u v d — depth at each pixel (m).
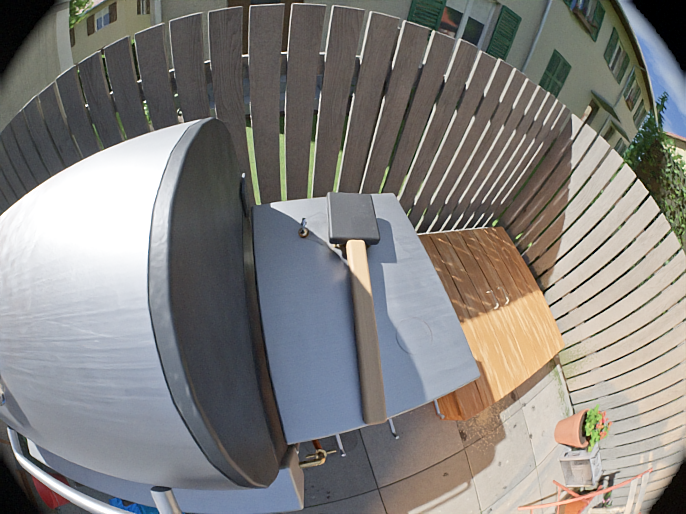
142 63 0.337
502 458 0.851
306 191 1.024
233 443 0.108
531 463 0.808
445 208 1.398
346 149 0.886
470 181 1.223
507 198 1.467
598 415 0.660
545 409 1.016
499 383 0.892
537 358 0.978
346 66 0.586
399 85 0.676
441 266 1.215
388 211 0.461
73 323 0.068
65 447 0.052
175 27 0.297
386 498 0.741
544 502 0.602
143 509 0.328
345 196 0.398
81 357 0.067
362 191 1.114
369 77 0.634
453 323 0.348
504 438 0.923
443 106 0.776
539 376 1.151
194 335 0.106
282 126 2.289
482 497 0.717
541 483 0.704
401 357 0.309
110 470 0.072
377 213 0.453
